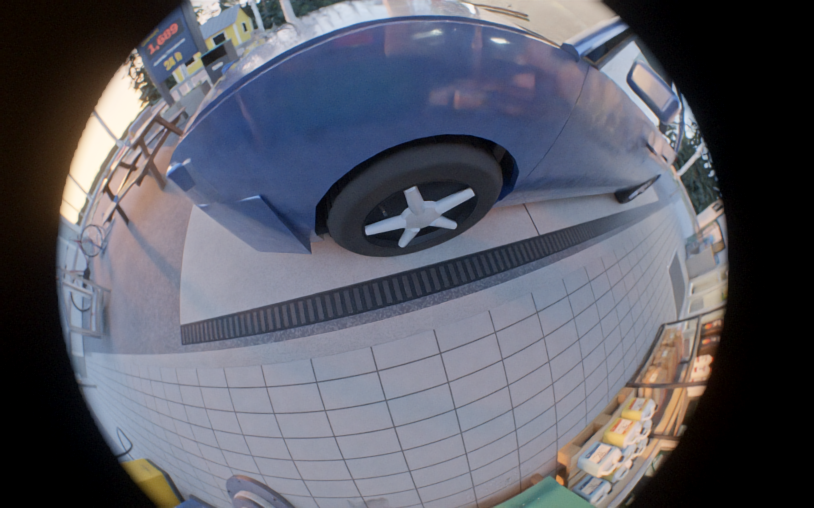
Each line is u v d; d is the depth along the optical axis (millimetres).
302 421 703
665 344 554
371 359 808
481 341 830
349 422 714
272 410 708
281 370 776
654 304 833
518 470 582
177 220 1039
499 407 727
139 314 778
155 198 1156
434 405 744
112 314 711
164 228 1022
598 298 879
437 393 761
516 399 734
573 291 897
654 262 977
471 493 556
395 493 578
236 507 321
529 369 778
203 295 867
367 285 906
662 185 1741
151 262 924
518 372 777
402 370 795
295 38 160
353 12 159
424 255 952
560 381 743
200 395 677
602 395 670
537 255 960
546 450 606
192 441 541
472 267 936
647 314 812
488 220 1018
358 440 686
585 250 980
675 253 1047
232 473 518
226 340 801
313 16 203
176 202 1102
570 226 1033
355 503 544
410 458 656
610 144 349
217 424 633
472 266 938
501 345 822
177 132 1231
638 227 1099
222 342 796
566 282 914
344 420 717
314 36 146
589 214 1079
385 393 762
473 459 639
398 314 870
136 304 800
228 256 943
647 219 1165
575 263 950
